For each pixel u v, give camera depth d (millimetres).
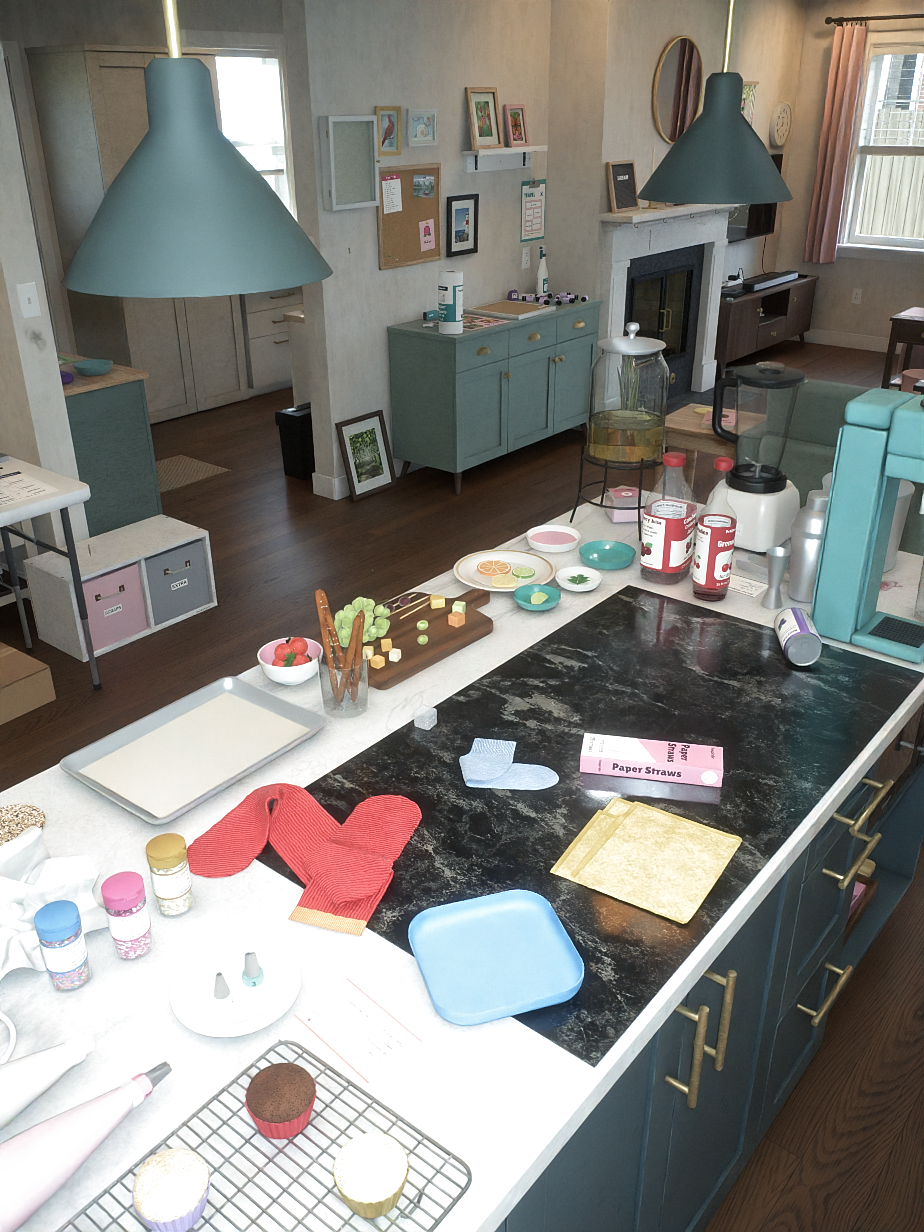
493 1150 997
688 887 1312
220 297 6669
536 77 5594
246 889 1330
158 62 889
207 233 887
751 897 1312
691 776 1515
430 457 5351
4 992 1179
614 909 1288
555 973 1192
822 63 7798
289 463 5582
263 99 7332
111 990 1180
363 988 1180
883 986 2374
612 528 2434
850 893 1912
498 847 1397
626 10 5451
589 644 1914
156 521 4152
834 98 7671
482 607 2061
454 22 5019
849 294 8258
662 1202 1505
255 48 7018
